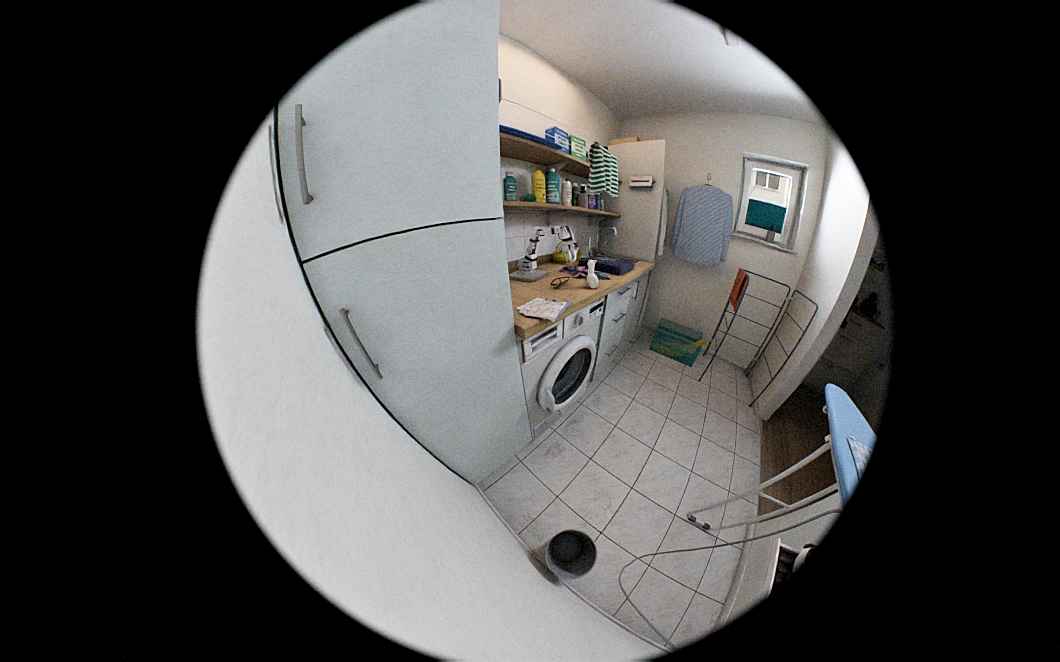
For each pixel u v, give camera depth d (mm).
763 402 889
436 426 455
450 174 266
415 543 114
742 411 998
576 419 1185
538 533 592
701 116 758
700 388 1290
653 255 1403
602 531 580
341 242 184
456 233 330
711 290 1463
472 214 336
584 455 958
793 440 616
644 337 2006
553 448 1009
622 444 995
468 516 347
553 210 1093
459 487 497
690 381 1375
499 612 86
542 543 549
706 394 1224
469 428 561
